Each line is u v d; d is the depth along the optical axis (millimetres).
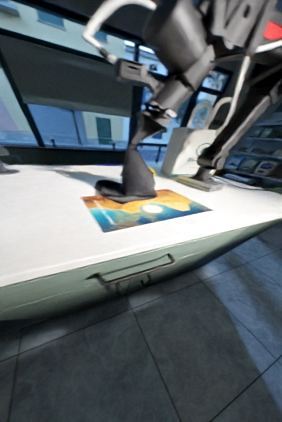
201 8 169
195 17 168
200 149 586
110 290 481
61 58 1485
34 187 418
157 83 241
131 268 323
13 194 365
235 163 2864
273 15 208
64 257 199
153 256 300
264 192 565
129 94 1915
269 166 2400
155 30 174
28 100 1649
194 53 196
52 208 317
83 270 228
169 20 162
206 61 208
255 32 204
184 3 154
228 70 2115
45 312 419
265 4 188
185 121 2550
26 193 376
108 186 436
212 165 455
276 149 2516
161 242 249
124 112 2066
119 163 2814
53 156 2303
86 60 1552
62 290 284
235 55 231
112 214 314
